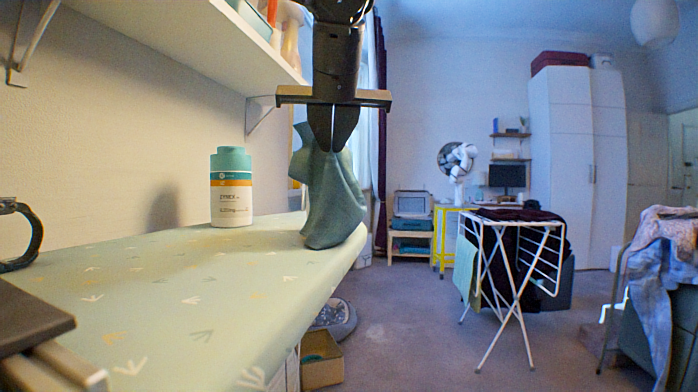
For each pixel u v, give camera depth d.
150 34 0.368
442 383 1.167
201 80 0.554
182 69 0.495
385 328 1.731
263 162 0.853
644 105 2.899
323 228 0.339
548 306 1.801
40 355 0.064
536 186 3.093
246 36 0.412
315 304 0.207
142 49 0.396
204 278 0.211
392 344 1.535
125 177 0.389
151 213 0.443
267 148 0.875
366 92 0.347
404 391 1.127
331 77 0.297
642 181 2.785
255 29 0.470
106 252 0.266
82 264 0.216
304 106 2.325
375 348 1.495
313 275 0.231
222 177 0.469
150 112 0.430
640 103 2.912
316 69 0.302
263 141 0.847
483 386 1.117
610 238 2.605
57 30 0.256
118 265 0.225
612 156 2.561
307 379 1.121
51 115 0.267
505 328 1.637
